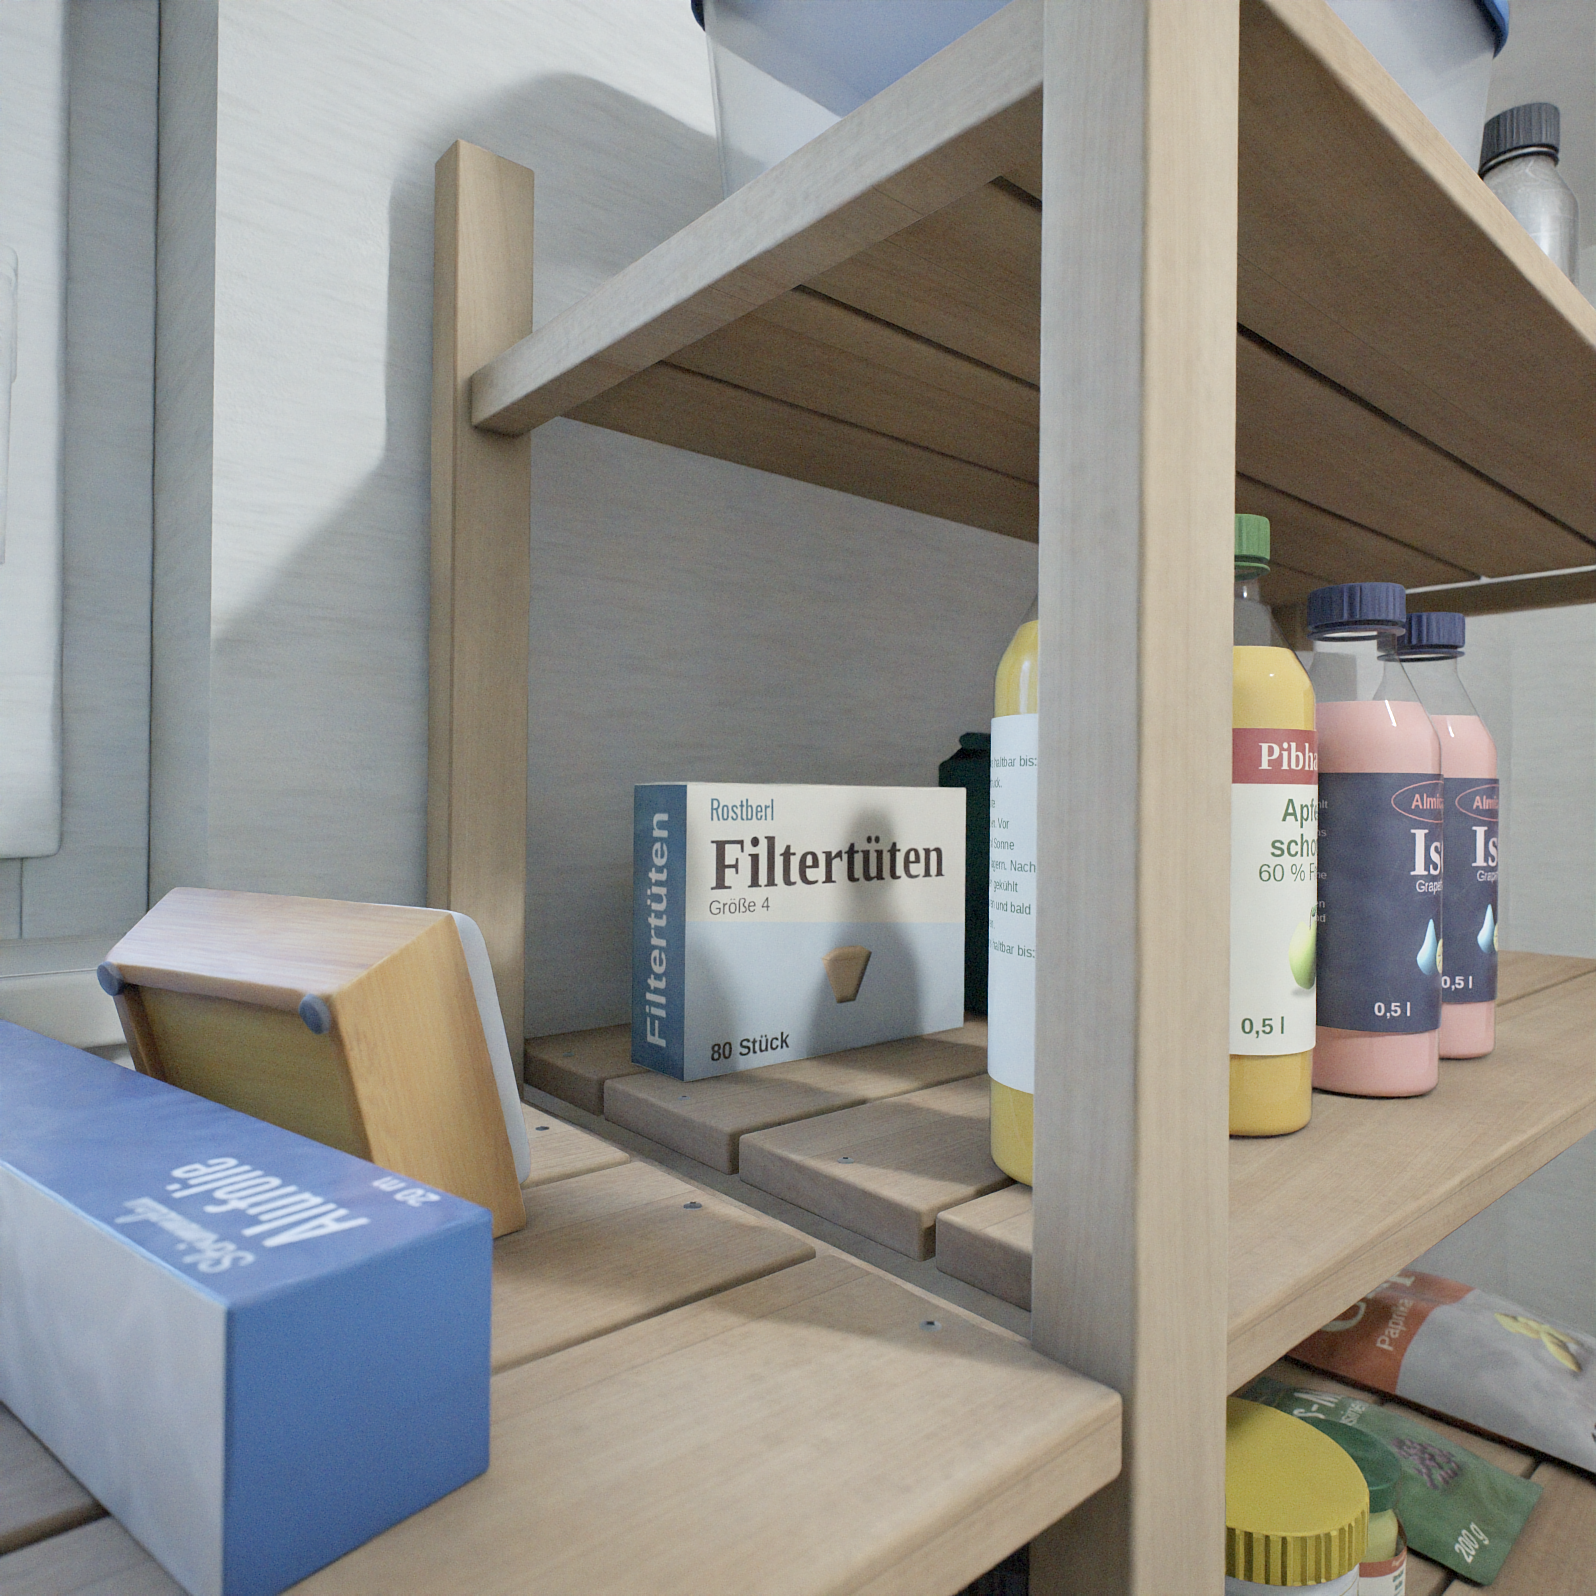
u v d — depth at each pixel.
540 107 0.574
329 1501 0.171
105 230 0.555
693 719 0.641
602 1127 0.601
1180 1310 0.235
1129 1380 0.226
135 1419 0.176
